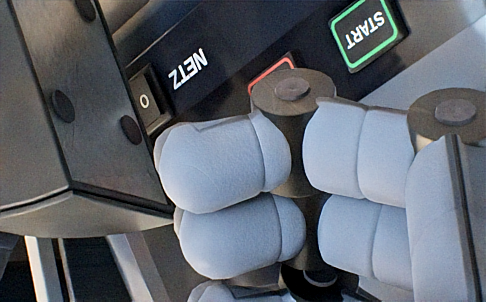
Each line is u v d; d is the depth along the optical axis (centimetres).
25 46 38.4
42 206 37.4
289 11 41.8
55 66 39.6
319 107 16.8
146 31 47.0
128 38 47.7
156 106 46.1
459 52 37.8
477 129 15.8
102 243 54.0
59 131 37.9
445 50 38.1
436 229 14.4
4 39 38.8
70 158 37.6
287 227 17.9
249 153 16.7
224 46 44.0
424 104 16.4
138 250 49.0
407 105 39.4
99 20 44.1
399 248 17.4
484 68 37.3
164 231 47.6
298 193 17.3
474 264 13.7
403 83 39.3
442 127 16.0
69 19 42.1
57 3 41.9
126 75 47.5
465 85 37.9
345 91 40.8
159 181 42.1
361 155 16.4
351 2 40.0
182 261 47.3
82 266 52.9
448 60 38.1
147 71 46.4
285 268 18.8
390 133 16.3
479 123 15.9
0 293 69.2
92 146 39.2
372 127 16.4
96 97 41.0
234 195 16.8
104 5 49.4
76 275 52.5
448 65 38.1
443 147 15.5
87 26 43.0
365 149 16.4
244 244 17.7
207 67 44.7
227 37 43.8
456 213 14.4
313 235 18.1
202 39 44.6
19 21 39.0
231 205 17.7
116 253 50.7
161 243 47.9
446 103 16.3
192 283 47.2
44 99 37.8
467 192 14.8
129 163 40.8
